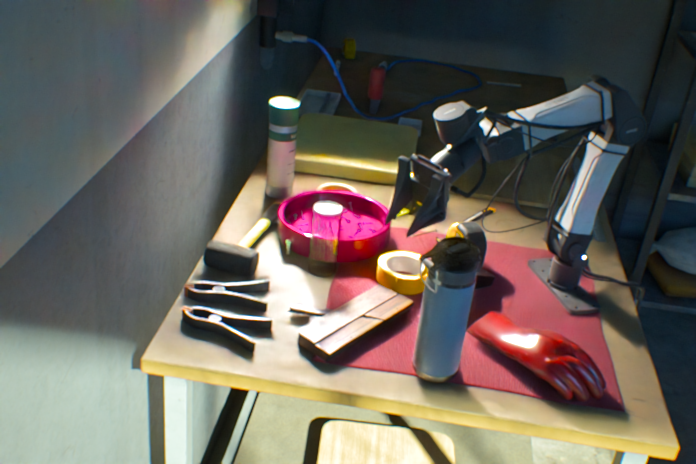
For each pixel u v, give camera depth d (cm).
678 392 282.8
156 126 143.7
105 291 131.1
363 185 206.7
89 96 113.5
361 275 168.5
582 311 163.1
